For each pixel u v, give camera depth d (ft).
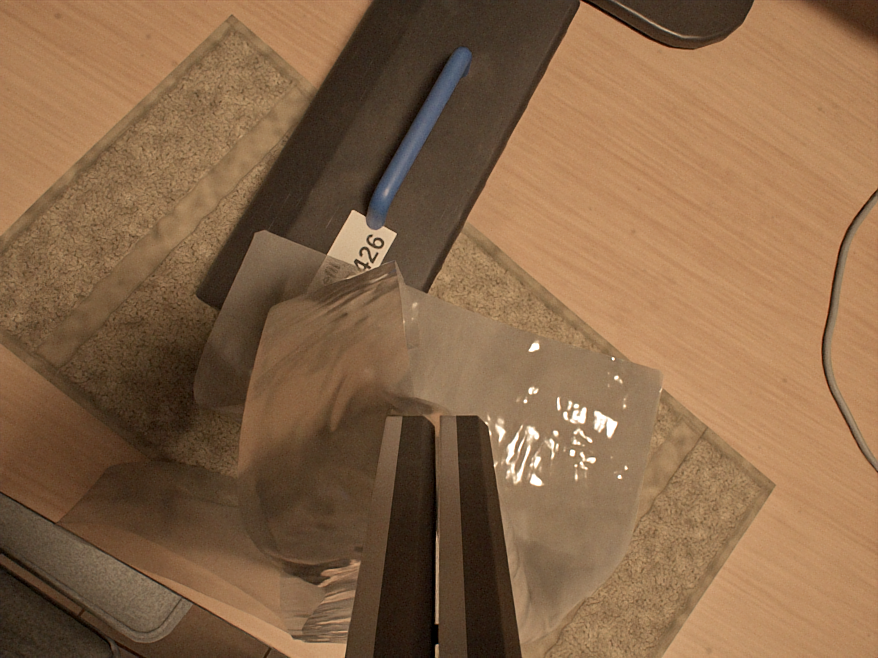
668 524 1.211
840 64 1.412
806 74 1.397
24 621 1.697
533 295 1.233
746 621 1.222
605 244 1.282
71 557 1.931
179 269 1.150
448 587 0.236
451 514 0.279
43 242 1.125
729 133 1.352
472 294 1.217
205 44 1.210
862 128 1.398
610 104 1.324
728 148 1.348
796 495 1.269
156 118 1.179
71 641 1.747
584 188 1.292
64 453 1.099
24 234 1.122
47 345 1.104
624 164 1.311
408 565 0.248
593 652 1.161
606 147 1.310
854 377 1.319
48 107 1.170
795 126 1.376
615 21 1.350
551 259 1.263
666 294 1.286
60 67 1.182
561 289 1.258
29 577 3.263
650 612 1.184
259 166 1.194
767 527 1.252
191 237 1.160
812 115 1.385
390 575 0.243
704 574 1.208
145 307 1.134
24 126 1.160
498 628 0.218
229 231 1.171
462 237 1.229
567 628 1.160
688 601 1.197
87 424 1.110
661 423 1.236
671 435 1.235
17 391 1.102
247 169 1.190
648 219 1.302
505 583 0.243
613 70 1.335
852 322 1.334
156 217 1.156
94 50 1.195
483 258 1.229
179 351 1.132
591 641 1.163
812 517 1.267
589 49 1.333
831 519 1.272
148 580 1.962
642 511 1.209
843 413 1.298
